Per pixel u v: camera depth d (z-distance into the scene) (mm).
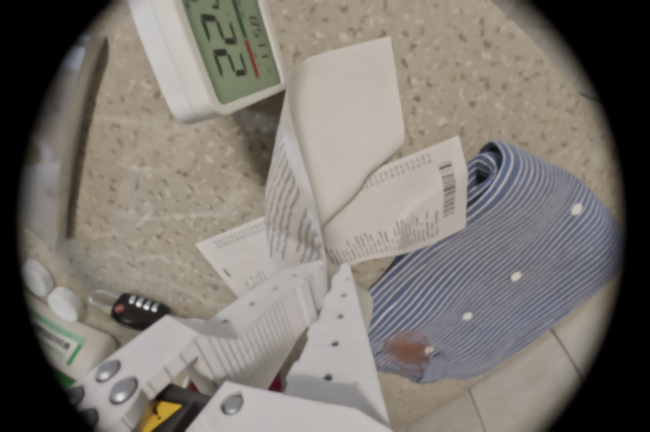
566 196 180
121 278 245
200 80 84
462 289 230
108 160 184
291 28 145
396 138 172
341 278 93
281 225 169
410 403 380
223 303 261
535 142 178
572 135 174
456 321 259
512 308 252
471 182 186
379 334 261
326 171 181
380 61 153
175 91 88
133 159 184
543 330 260
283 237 183
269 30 136
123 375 50
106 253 229
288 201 138
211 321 78
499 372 342
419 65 155
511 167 148
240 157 185
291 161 122
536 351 308
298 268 105
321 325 71
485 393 346
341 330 68
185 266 236
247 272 239
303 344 296
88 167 186
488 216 168
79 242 223
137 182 194
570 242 202
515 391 309
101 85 156
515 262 214
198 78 84
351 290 84
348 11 140
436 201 189
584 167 187
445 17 140
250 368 73
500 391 327
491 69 154
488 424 319
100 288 253
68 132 156
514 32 142
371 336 263
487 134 176
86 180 191
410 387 353
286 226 165
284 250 196
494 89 161
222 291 253
